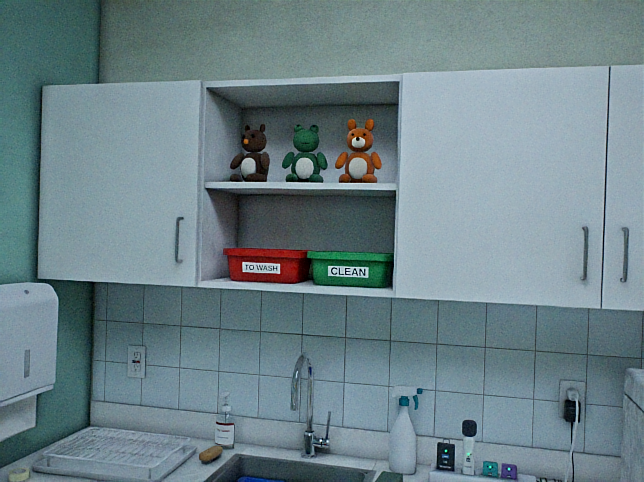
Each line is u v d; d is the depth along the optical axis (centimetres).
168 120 184.7
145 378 221.7
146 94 186.5
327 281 181.4
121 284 224.0
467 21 194.9
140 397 222.3
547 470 187.6
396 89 179.6
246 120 211.8
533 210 159.5
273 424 208.9
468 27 194.8
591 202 156.1
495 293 161.9
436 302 196.5
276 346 209.6
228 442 204.5
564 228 157.7
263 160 188.5
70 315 215.5
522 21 190.9
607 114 156.6
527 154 159.8
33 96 194.1
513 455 190.0
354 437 202.1
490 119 162.1
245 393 212.4
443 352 196.1
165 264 185.1
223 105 196.9
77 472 177.7
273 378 209.9
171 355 219.2
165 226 185.1
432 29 197.6
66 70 209.1
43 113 195.3
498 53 192.6
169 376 219.4
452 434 195.5
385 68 201.3
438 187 165.4
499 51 192.6
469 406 194.2
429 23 197.8
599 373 184.9
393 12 200.6
